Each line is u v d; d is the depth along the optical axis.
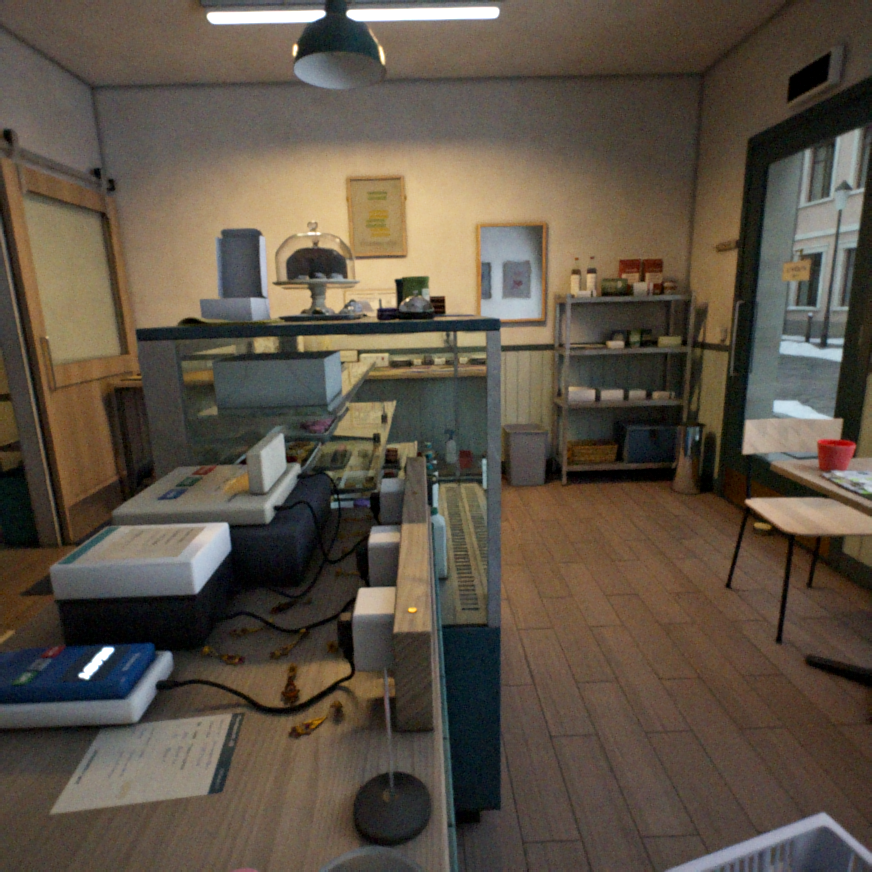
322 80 1.678
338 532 1.099
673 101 3.916
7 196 2.901
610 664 2.100
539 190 4.026
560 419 4.402
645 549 3.062
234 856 0.451
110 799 0.507
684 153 3.994
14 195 2.947
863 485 1.711
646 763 1.647
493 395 1.189
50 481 3.253
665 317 4.248
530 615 2.446
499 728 1.373
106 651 0.649
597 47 3.438
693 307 3.888
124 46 3.254
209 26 3.054
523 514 3.622
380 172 3.975
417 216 4.046
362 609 0.611
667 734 1.754
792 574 2.741
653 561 2.919
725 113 3.624
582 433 4.432
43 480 3.222
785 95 3.035
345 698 0.630
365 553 0.809
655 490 4.007
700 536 3.211
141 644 0.662
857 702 1.869
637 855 1.374
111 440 3.810
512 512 3.662
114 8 2.848
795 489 3.054
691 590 2.617
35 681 0.600
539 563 2.932
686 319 4.244
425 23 3.087
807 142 2.874
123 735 0.583
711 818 1.466
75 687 0.592
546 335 4.258
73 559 0.712
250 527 0.897
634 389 4.176
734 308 3.573
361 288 4.149
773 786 1.557
